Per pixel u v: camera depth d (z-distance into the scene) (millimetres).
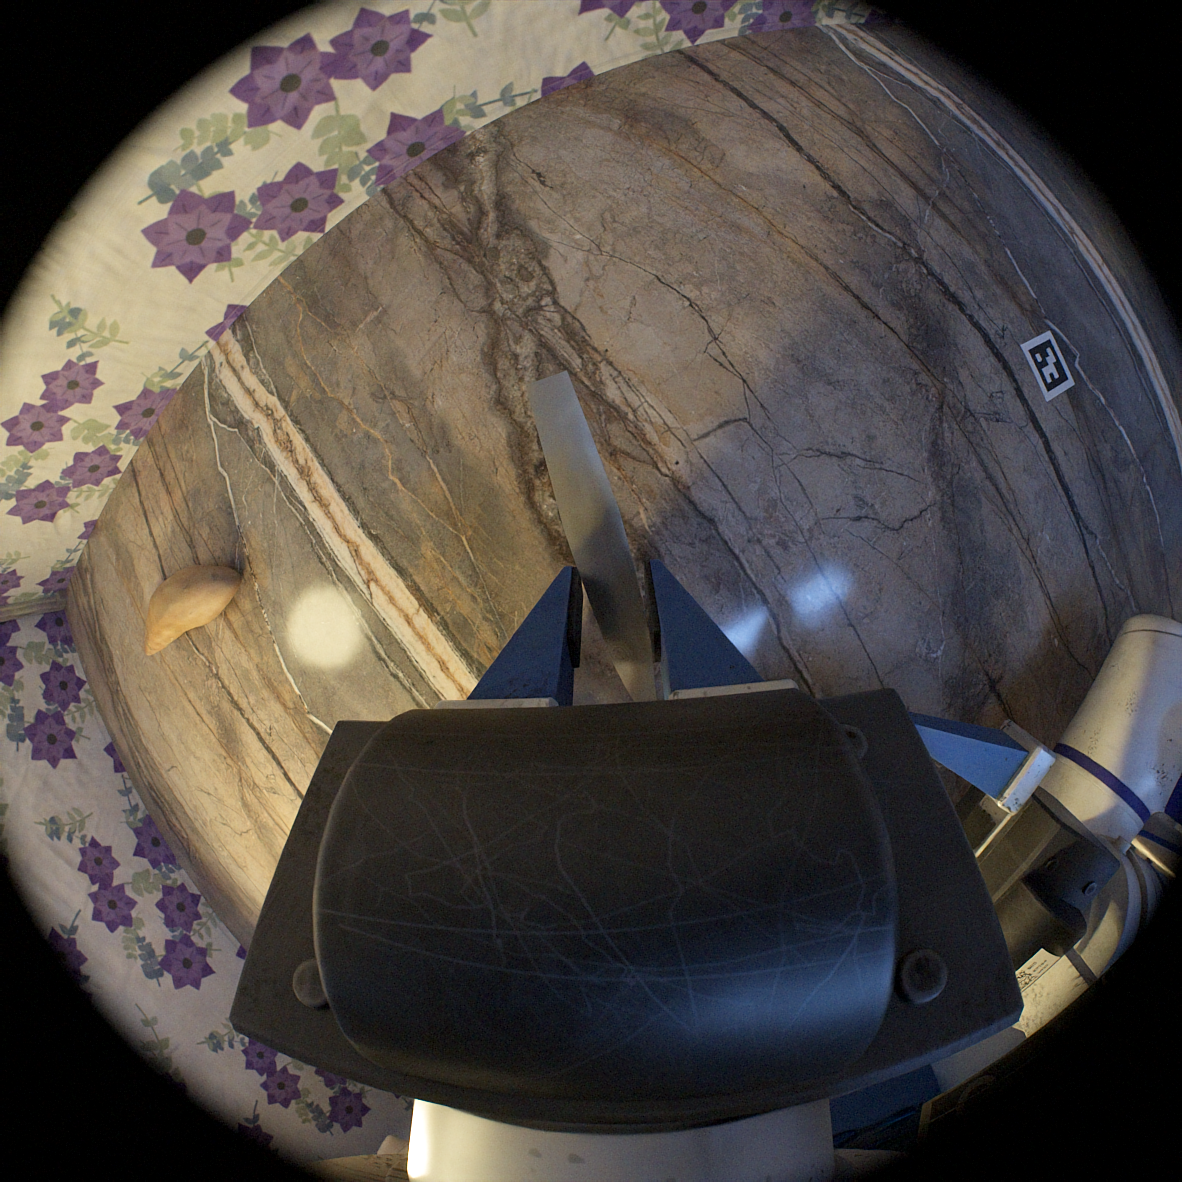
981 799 130
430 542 314
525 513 302
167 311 247
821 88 213
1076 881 79
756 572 286
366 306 297
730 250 257
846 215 237
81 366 213
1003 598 259
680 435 281
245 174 187
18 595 331
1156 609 226
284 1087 334
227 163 167
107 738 438
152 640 335
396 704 337
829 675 288
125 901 334
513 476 300
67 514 330
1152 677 146
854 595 278
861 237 239
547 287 278
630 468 289
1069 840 82
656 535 292
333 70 146
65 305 155
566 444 118
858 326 252
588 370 283
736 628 293
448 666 325
